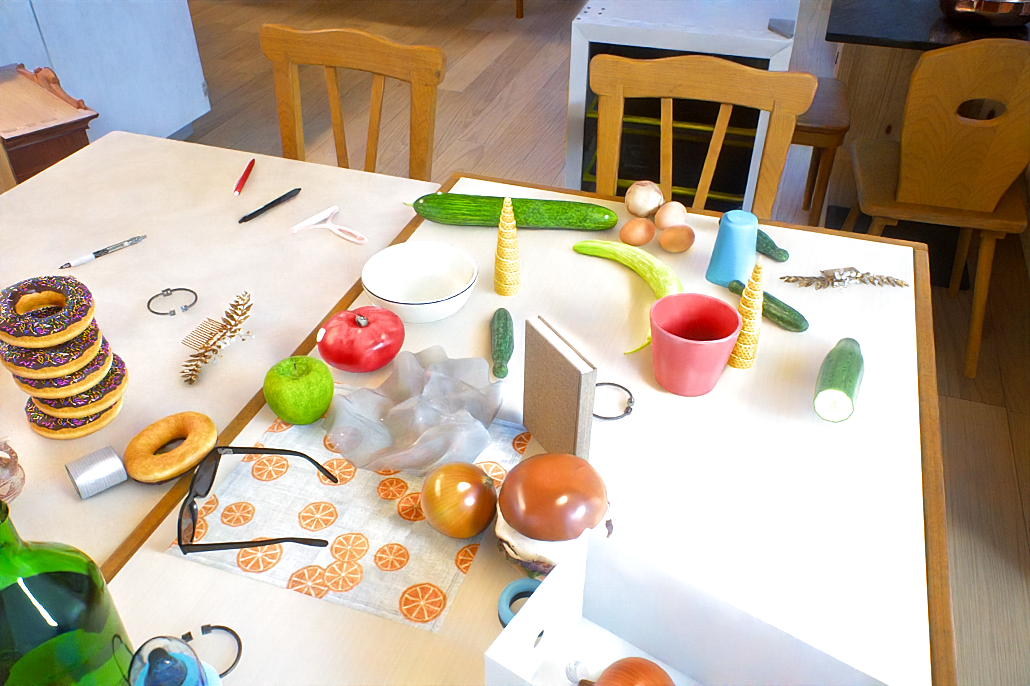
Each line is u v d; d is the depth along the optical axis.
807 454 1.004
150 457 0.958
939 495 0.955
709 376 1.056
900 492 0.958
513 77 4.077
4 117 2.194
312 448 1.007
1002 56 1.842
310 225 1.432
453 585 0.855
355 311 1.118
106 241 1.402
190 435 0.977
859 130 3.415
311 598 0.844
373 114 1.880
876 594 0.851
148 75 3.145
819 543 0.901
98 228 1.435
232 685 0.772
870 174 2.263
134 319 1.233
